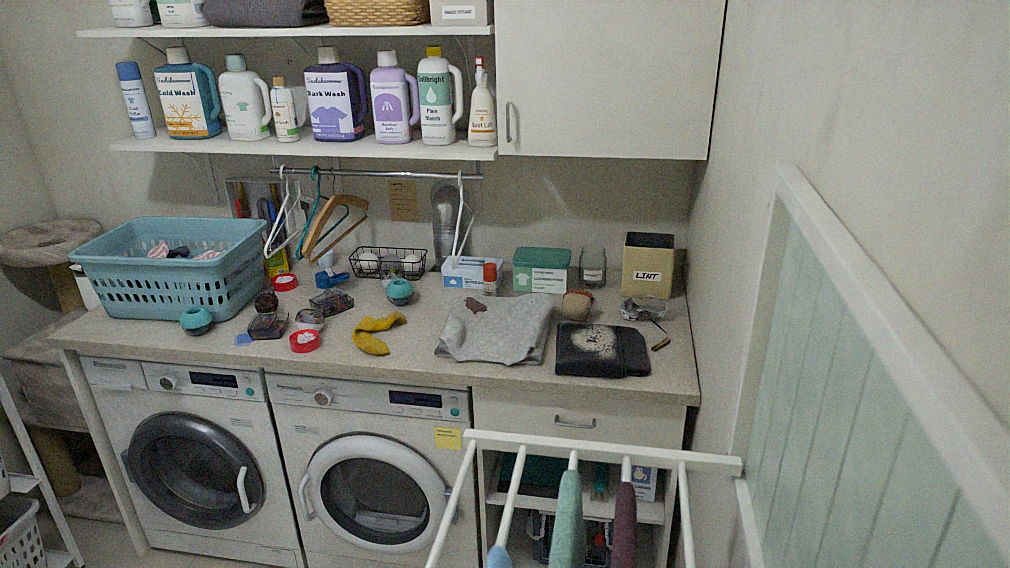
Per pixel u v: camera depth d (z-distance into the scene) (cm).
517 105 169.5
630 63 159.8
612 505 184.9
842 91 65.4
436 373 164.2
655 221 208.4
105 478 257.2
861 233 57.9
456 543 197.8
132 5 188.7
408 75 185.1
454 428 177.5
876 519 50.0
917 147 47.8
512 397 166.3
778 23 96.3
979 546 36.2
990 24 39.1
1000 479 31.2
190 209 239.4
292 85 210.9
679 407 158.3
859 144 59.7
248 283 198.6
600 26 157.3
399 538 197.4
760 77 107.2
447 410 174.6
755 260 102.2
